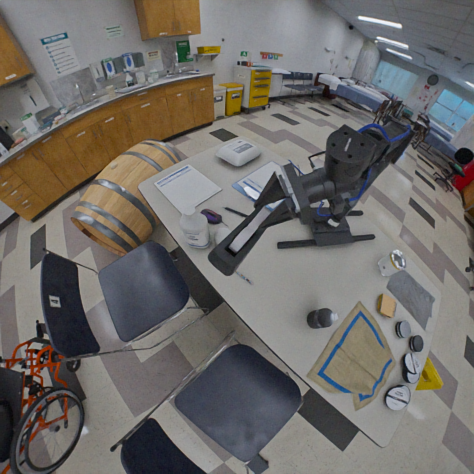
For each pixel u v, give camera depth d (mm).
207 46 1710
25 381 423
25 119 897
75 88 1250
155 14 1015
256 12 1684
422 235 1592
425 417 590
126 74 1557
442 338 919
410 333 428
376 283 545
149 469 222
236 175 822
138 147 1166
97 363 873
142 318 722
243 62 2264
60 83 1087
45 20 588
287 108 3371
